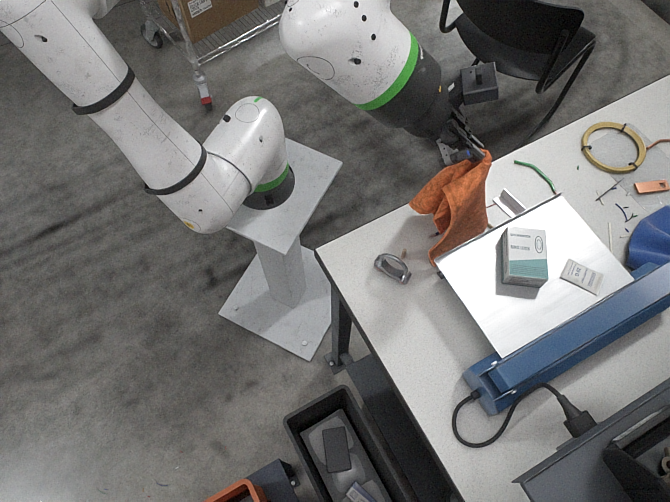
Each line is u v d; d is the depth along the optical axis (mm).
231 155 944
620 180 1065
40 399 1760
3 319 1883
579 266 897
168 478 1653
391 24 524
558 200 963
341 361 1752
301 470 1664
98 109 738
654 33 2526
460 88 605
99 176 2155
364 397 1570
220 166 937
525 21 1511
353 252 999
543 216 948
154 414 1739
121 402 1756
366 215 2077
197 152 871
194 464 1671
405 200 2109
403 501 1268
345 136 2250
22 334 1859
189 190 875
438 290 965
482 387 821
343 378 1793
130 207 2091
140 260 1988
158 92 2356
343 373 1800
